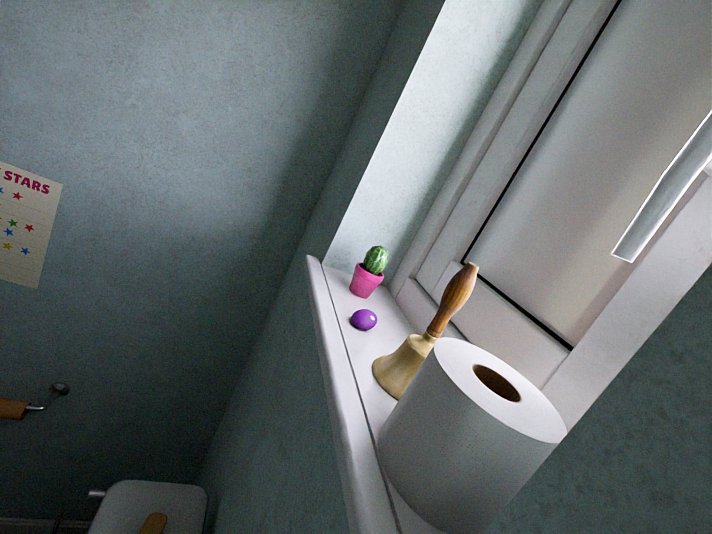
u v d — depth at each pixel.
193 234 0.851
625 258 0.253
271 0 0.698
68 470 1.054
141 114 0.727
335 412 0.305
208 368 1.018
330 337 0.408
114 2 0.647
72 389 0.948
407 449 0.251
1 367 0.879
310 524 0.340
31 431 0.972
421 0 0.631
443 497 0.233
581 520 0.138
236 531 0.552
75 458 1.042
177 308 0.920
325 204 0.784
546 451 0.221
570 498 0.145
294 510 0.384
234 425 0.871
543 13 0.524
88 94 0.694
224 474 0.781
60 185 0.745
